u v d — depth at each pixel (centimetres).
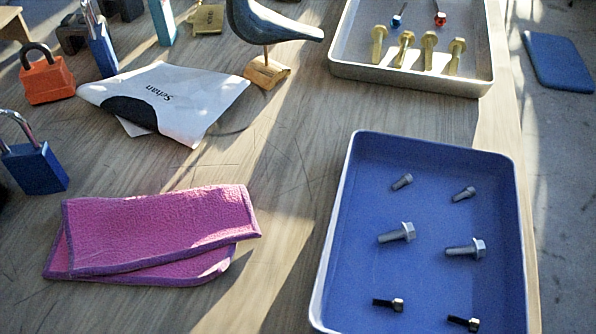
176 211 33.9
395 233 33.1
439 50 52.1
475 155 37.4
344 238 34.0
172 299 30.9
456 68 47.9
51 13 216.8
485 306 30.3
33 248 33.5
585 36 206.4
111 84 43.3
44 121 43.6
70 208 33.6
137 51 52.0
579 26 213.1
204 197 34.8
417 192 37.3
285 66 48.7
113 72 47.8
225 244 32.9
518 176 39.0
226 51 52.2
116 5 57.7
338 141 41.9
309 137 42.3
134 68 49.7
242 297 31.0
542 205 134.8
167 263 32.2
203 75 45.7
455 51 49.4
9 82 177.0
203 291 31.3
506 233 33.5
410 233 32.7
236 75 49.0
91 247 32.4
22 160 33.4
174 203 34.1
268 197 37.1
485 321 29.6
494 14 59.0
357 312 30.0
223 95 42.4
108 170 39.1
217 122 43.6
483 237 34.2
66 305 30.4
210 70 49.6
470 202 36.6
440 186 37.7
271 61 48.5
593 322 108.1
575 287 115.3
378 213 35.7
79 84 47.7
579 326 107.5
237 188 35.9
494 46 53.4
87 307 30.3
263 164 39.8
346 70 47.0
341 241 33.9
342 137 42.3
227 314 30.2
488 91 47.3
